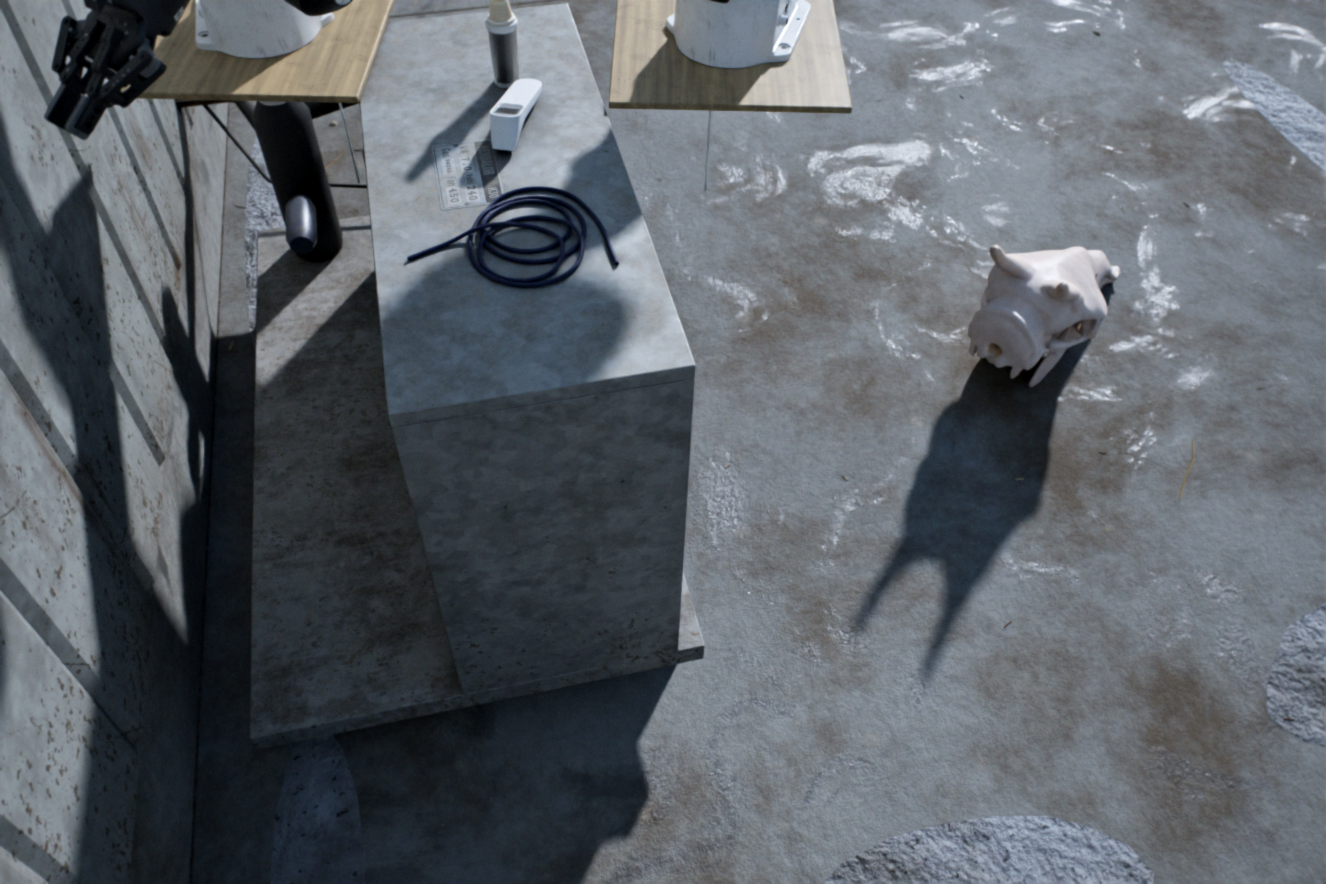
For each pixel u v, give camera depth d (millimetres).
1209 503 1902
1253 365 2127
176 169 2052
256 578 1614
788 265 2307
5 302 1175
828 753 1591
